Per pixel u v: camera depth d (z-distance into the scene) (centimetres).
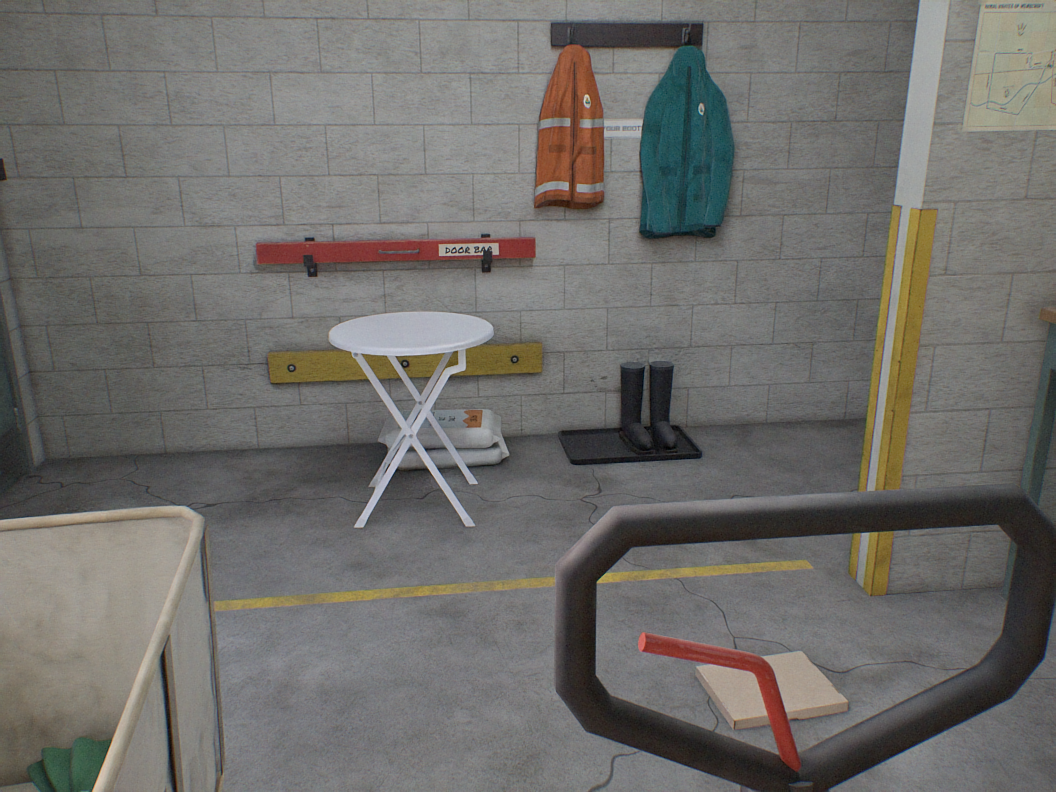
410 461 371.8
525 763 205.3
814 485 358.4
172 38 347.0
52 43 342.4
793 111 386.7
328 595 277.5
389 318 336.7
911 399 256.5
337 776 201.8
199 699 157.9
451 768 203.9
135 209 364.0
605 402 416.5
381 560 299.4
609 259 395.9
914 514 56.1
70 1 339.0
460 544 310.2
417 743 212.1
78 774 163.4
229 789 198.4
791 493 350.9
